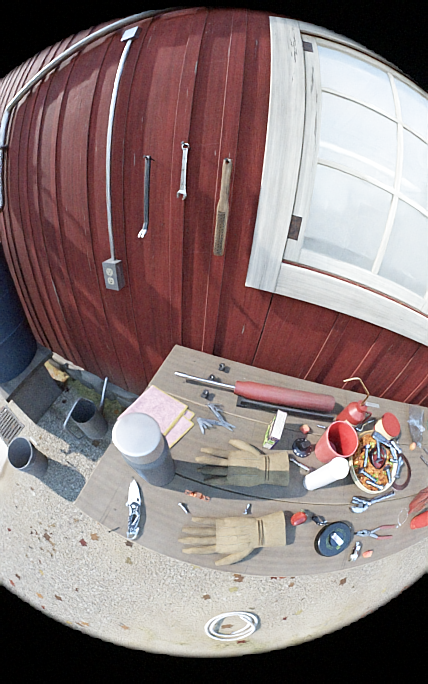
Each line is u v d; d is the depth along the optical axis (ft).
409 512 0.654
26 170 1.743
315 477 1.144
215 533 0.928
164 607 0.964
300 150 1.066
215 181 1.527
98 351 3.877
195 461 1.454
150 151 1.455
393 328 1.599
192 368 2.261
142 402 1.824
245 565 0.737
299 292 1.825
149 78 0.822
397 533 0.536
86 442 3.800
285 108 0.839
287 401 1.823
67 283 2.960
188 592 1.391
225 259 1.972
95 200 1.940
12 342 3.009
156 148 1.424
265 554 0.804
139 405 1.793
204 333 2.604
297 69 0.466
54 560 1.190
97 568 1.471
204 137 1.270
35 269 3.129
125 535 0.871
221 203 1.527
